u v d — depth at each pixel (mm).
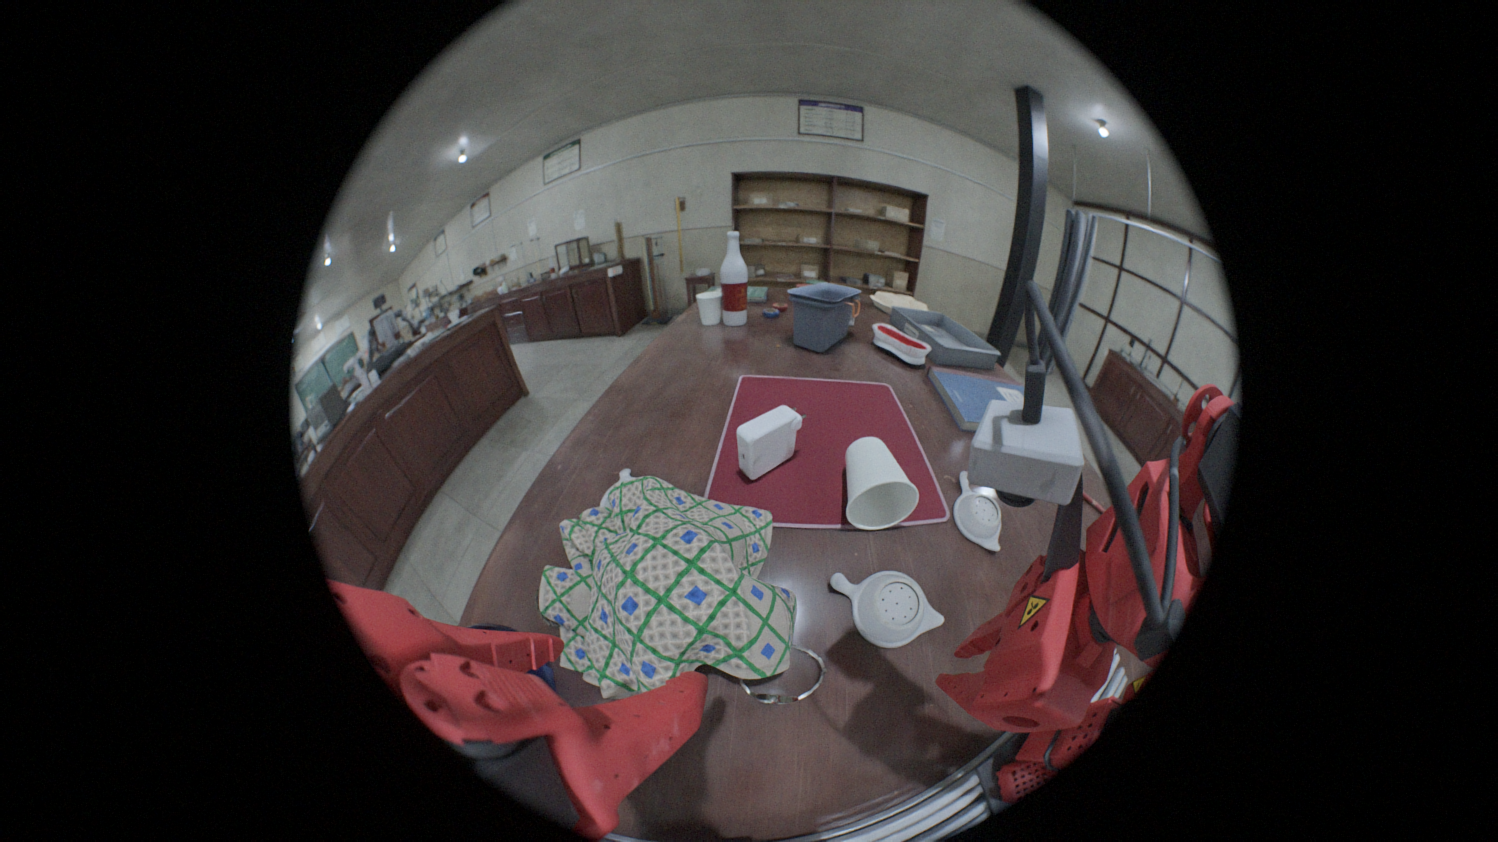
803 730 98
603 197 2504
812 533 268
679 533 172
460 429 1114
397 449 531
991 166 1809
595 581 154
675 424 415
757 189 2518
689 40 718
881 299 1008
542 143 1649
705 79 1369
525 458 1265
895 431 402
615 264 2518
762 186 2494
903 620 164
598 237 2837
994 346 1817
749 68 1229
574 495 286
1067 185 1289
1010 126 994
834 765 64
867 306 1057
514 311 2658
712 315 783
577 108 1253
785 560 242
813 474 335
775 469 342
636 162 2261
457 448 1072
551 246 2837
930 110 1446
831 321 603
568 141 1889
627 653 106
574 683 104
